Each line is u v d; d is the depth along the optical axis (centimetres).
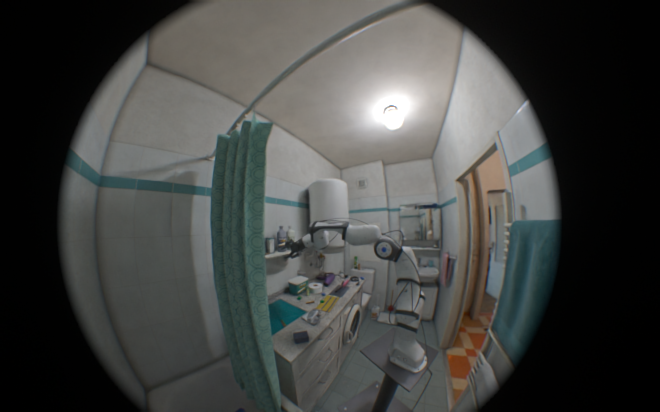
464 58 28.4
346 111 105.0
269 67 60.5
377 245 58.1
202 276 70.0
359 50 48.4
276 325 74.6
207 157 74.0
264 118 110.2
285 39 43.0
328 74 68.2
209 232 75.9
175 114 53.2
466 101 46.8
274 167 121.5
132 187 40.7
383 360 50.5
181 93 52.4
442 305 123.7
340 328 93.6
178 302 56.1
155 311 44.9
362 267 219.8
